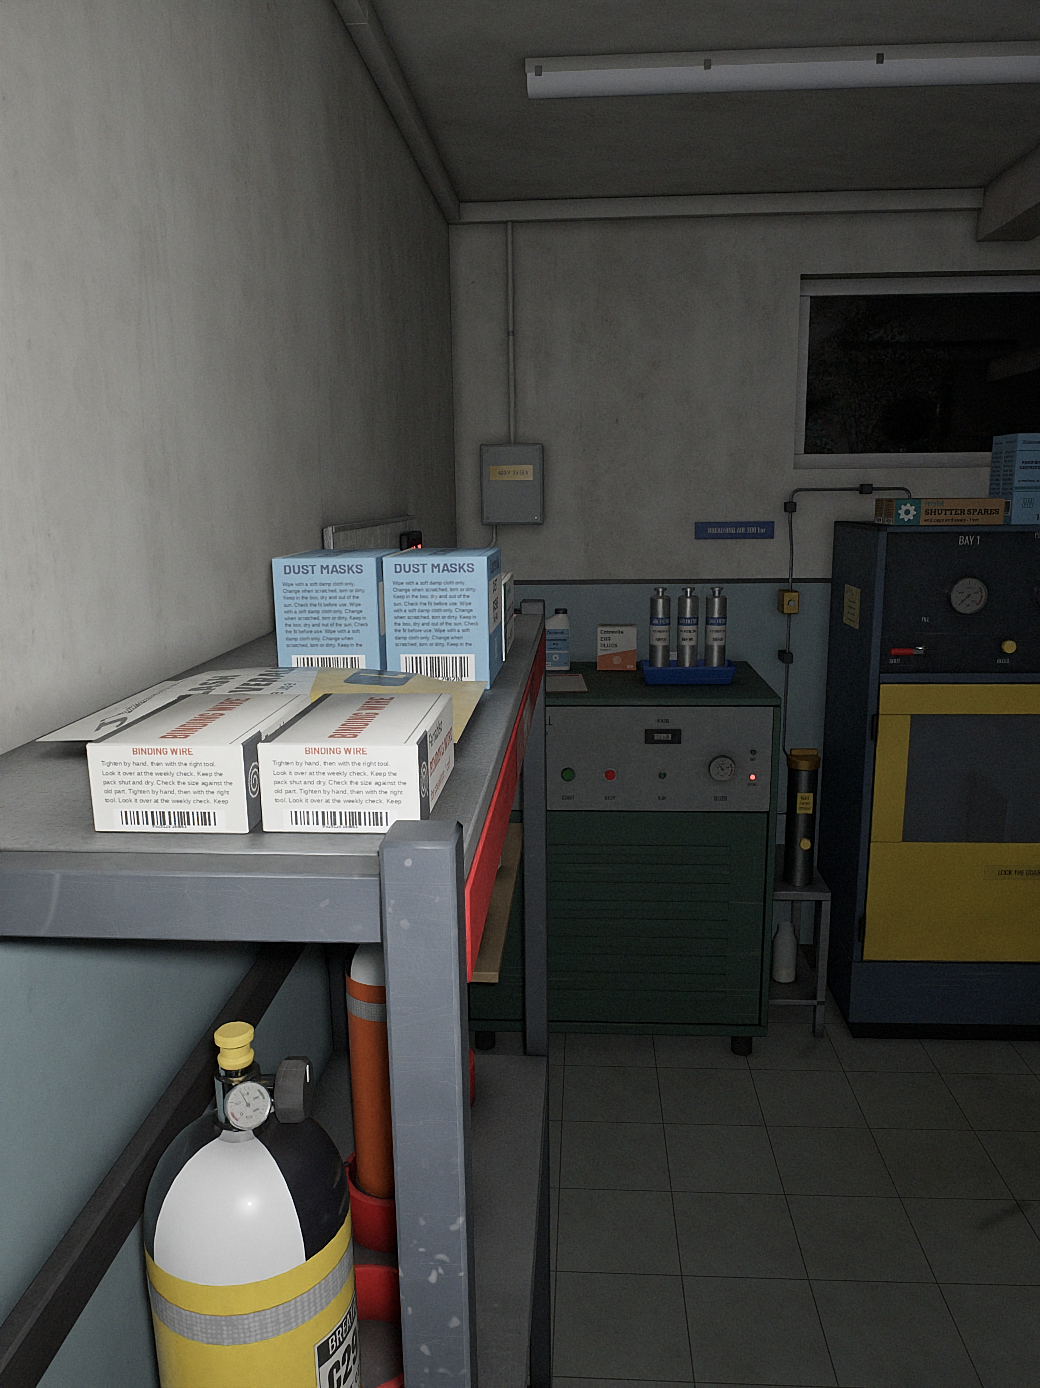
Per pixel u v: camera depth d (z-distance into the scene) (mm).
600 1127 2974
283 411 1572
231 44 1331
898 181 3224
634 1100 3104
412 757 586
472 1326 604
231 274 1338
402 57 2257
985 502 3050
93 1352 954
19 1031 833
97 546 972
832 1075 3218
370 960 1296
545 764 1713
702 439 3560
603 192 3318
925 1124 2959
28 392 849
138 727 636
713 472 3581
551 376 3549
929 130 2759
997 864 3230
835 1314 2278
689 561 3651
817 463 3636
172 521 1150
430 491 3066
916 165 3062
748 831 3140
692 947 3232
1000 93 2496
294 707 694
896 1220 2571
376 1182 1357
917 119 2675
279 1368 735
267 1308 721
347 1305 785
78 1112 931
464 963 565
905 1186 2696
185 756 593
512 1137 1592
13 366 826
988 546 3049
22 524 841
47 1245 874
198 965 1224
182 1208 721
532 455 3514
